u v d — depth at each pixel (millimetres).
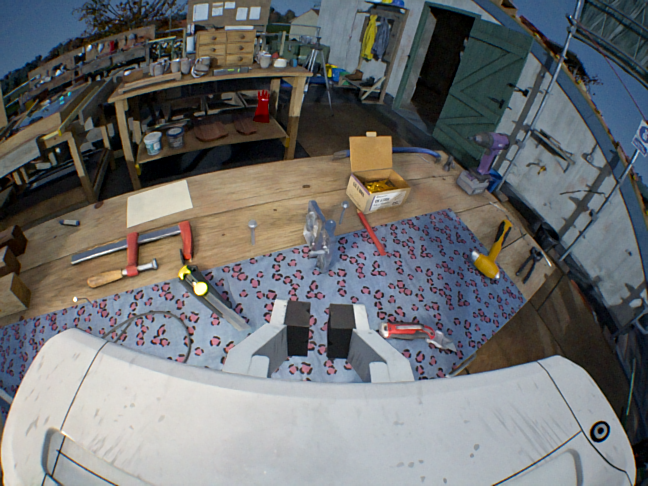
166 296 431
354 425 52
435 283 575
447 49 5386
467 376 67
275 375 388
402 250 624
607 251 1680
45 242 408
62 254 409
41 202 1147
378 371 77
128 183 1795
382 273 567
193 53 2854
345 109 3531
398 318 500
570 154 1877
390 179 759
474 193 890
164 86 1235
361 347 92
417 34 3061
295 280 516
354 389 63
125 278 430
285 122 2879
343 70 4725
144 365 57
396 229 670
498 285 610
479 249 689
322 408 56
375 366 79
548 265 726
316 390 61
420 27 2955
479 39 2207
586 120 1542
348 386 64
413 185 833
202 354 382
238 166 2160
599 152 1537
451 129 3127
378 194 651
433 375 429
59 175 1267
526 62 1901
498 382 62
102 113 1447
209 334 408
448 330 498
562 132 1879
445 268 612
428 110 4622
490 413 53
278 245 566
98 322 353
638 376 1256
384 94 3976
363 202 669
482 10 1993
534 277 666
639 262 1287
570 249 2036
